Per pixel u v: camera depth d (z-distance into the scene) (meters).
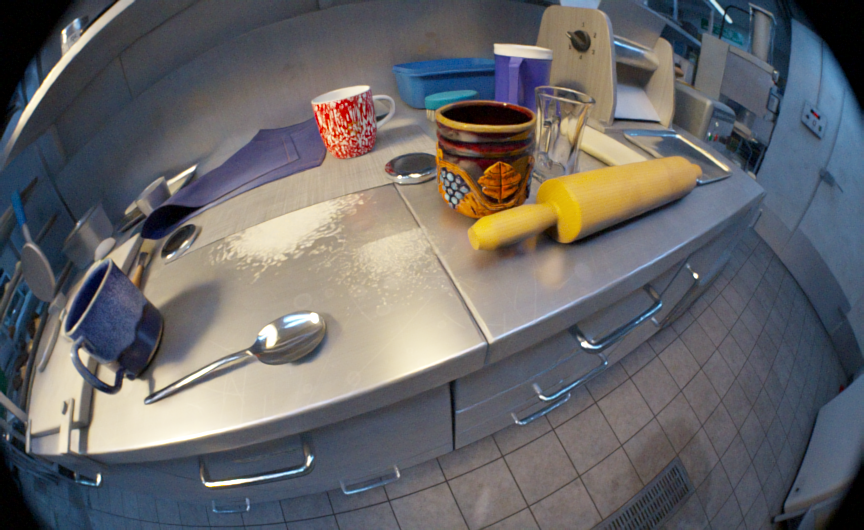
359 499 0.752
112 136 0.300
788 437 0.468
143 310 0.171
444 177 0.231
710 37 0.491
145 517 0.512
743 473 0.511
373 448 0.356
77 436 0.101
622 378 0.942
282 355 0.176
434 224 0.257
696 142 0.465
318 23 0.398
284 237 0.265
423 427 0.351
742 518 0.368
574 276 0.208
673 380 0.890
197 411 0.150
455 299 0.202
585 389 0.939
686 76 0.696
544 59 0.321
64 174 0.231
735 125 0.666
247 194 0.340
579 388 0.945
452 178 0.219
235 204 0.327
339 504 0.737
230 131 0.495
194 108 0.404
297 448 0.252
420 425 0.336
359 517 0.710
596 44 0.328
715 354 0.913
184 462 0.200
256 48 0.381
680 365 0.924
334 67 0.497
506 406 0.471
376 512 0.723
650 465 0.701
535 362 0.317
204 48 0.340
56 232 0.310
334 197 0.300
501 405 0.442
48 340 0.146
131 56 0.218
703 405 0.784
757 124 1.040
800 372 0.640
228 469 0.255
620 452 0.763
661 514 0.564
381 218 0.269
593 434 0.826
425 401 0.264
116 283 0.138
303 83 0.496
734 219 0.298
